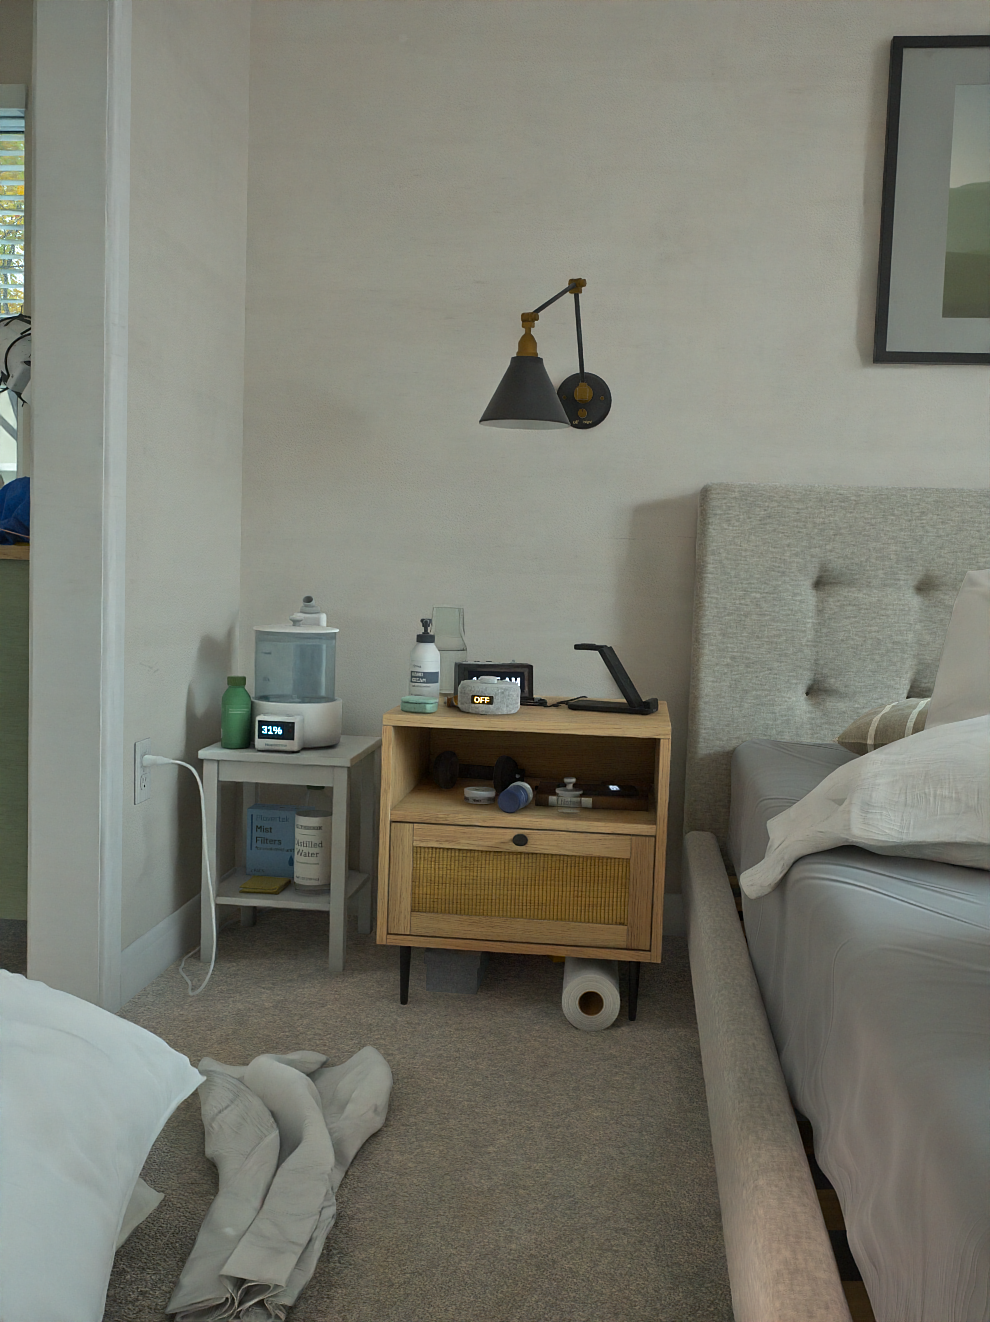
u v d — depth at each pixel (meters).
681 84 2.682
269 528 2.845
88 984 2.181
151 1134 1.393
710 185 2.690
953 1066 0.901
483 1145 1.766
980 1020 0.988
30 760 2.167
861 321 2.677
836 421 2.698
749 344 2.705
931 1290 0.796
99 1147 1.227
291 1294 1.338
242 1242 1.389
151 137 2.255
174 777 2.503
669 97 2.686
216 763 2.474
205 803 2.482
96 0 2.057
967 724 1.594
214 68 2.558
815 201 2.670
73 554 2.128
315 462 2.823
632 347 2.732
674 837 2.798
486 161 2.736
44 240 2.095
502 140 2.729
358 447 2.810
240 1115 1.724
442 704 2.410
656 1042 2.169
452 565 2.807
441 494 2.798
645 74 2.688
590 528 2.769
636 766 2.619
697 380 2.722
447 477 2.794
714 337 2.712
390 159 2.758
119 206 2.100
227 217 2.674
